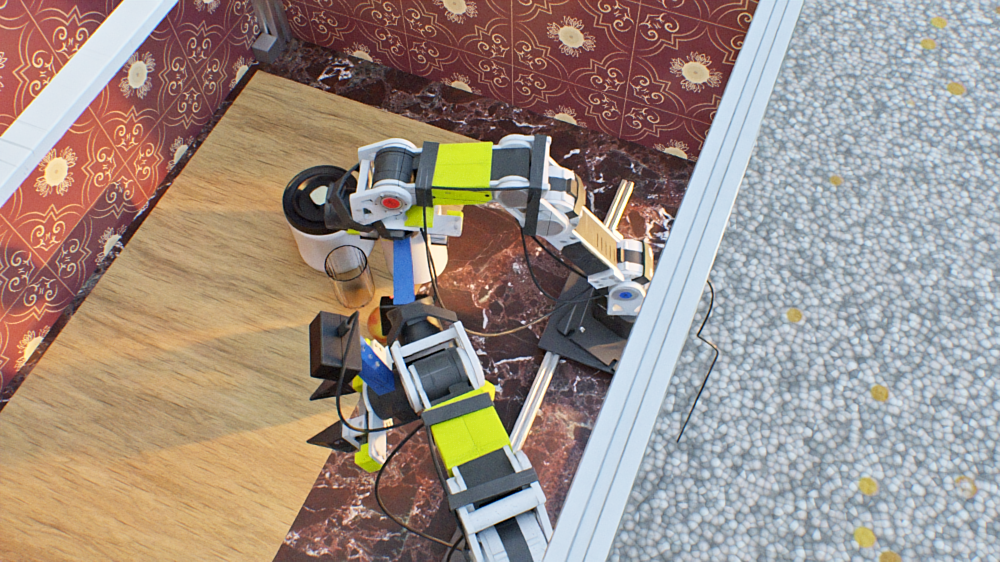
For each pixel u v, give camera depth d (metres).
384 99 1.614
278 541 1.208
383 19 1.549
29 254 1.287
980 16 2.794
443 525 1.215
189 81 1.505
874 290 2.295
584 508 0.582
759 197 2.453
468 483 0.819
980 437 2.087
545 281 1.411
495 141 1.559
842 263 2.339
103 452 1.278
